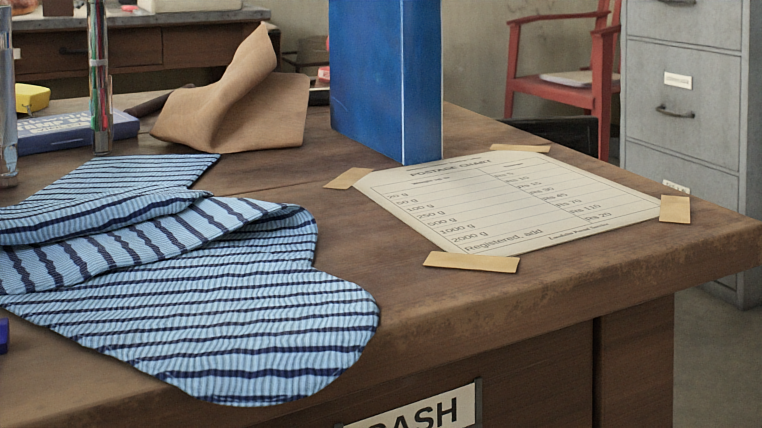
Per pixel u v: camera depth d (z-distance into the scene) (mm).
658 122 2086
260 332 296
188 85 798
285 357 282
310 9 2664
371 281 349
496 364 384
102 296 327
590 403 417
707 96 1923
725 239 406
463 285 345
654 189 481
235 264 355
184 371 270
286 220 413
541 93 2646
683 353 1658
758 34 1817
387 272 359
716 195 1910
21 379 270
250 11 1971
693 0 1944
